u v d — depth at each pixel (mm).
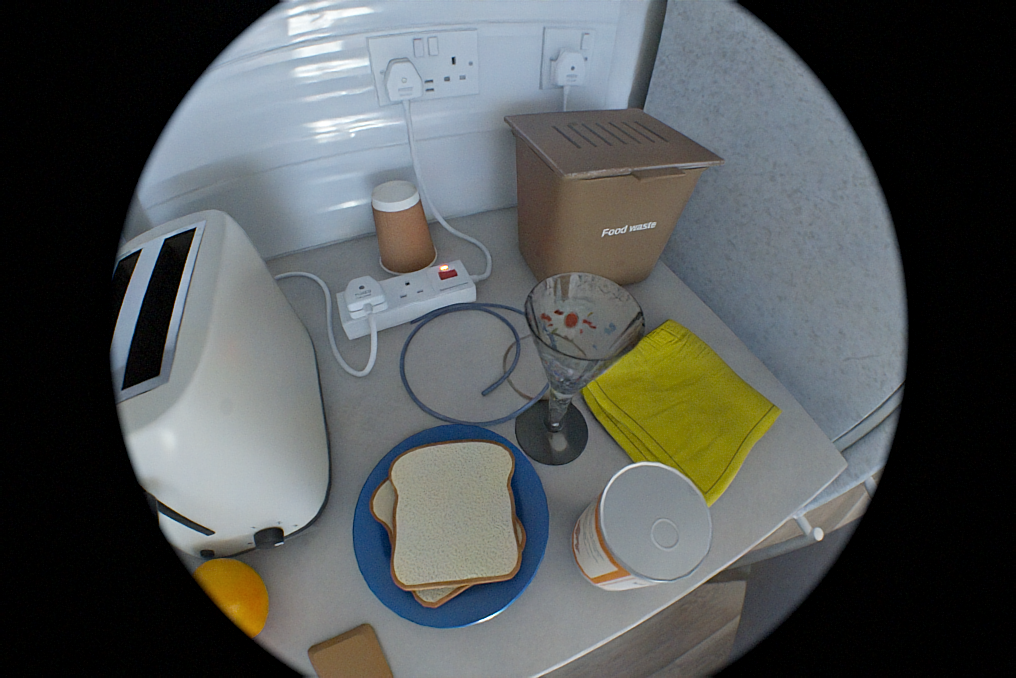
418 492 281
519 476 315
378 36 378
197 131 367
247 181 441
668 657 850
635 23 485
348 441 347
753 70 360
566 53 455
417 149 510
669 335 409
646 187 371
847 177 305
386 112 455
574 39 463
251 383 217
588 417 372
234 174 427
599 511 210
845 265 338
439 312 459
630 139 389
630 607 259
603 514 209
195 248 245
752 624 623
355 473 326
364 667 219
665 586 268
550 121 418
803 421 369
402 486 283
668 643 877
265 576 260
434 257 535
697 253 543
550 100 529
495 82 480
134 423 150
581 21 453
